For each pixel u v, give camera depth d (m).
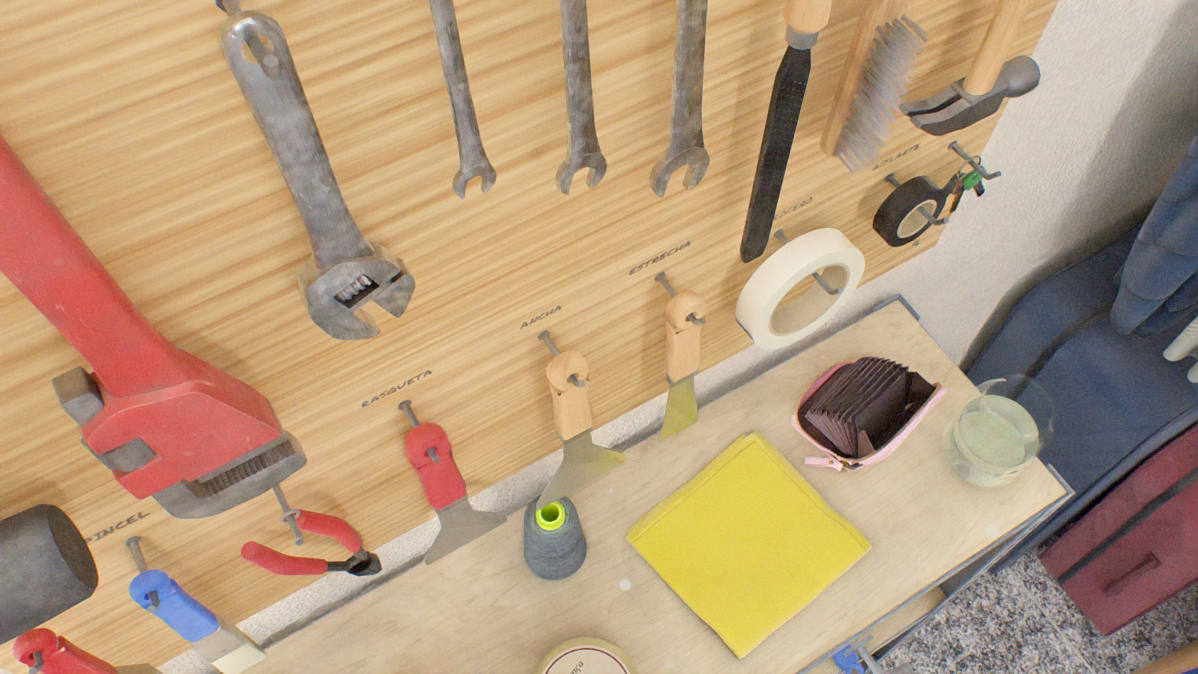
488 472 0.852
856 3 0.603
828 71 0.646
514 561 0.963
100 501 0.578
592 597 0.948
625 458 0.863
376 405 0.664
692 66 0.508
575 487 0.851
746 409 1.053
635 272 0.716
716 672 0.915
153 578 0.605
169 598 0.623
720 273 0.795
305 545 0.769
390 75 0.446
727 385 1.102
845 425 0.974
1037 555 1.929
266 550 0.671
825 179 0.766
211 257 0.474
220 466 0.513
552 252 0.635
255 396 0.516
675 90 0.517
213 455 0.501
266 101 0.379
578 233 0.634
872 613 0.947
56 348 0.465
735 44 0.569
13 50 0.344
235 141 0.428
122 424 0.447
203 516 0.549
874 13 0.554
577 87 0.474
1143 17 0.934
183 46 0.379
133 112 0.389
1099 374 1.340
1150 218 1.105
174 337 0.503
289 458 0.553
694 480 1.001
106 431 0.445
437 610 0.938
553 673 0.855
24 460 0.514
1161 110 1.179
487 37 0.460
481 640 0.925
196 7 0.369
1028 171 1.092
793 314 0.839
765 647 0.928
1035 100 0.948
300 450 0.559
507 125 0.516
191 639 0.676
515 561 0.963
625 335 0.789
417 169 0.504
